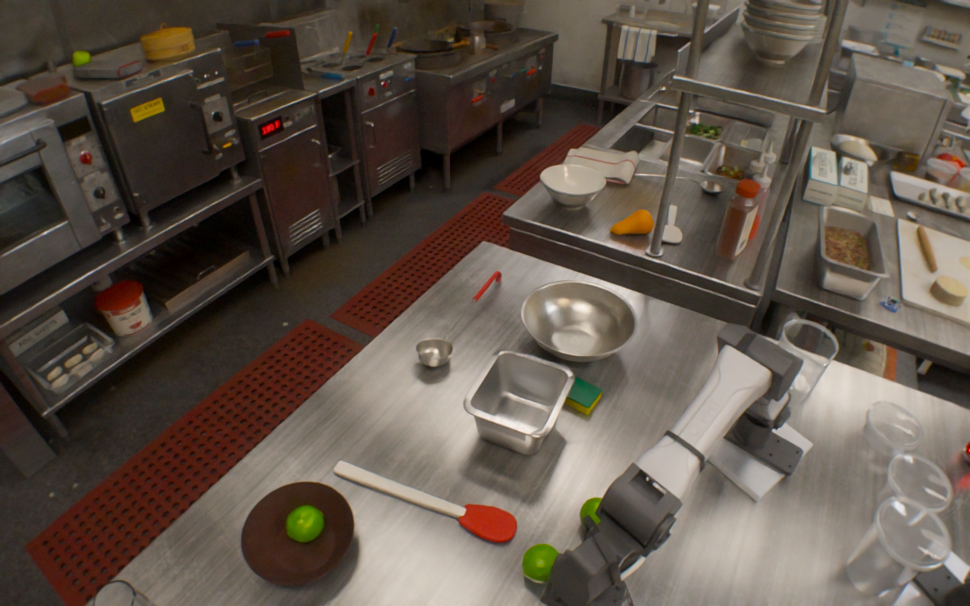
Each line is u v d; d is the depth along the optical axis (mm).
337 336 2467
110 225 1885
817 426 1003
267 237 2658
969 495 853
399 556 811
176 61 1911
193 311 2320
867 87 1900
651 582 775
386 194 3569
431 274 2843
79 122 1655
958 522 813
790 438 962
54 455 1874
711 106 2288
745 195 1284
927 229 1532
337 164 2931
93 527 1656
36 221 1875
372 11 3557
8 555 1545
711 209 1611
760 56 1280
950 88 3119
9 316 1612
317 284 2788
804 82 1146
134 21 2308
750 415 921
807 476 913
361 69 2810
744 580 769
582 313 1252
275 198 2518
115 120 1725
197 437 1989
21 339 2045
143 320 2182
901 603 698
